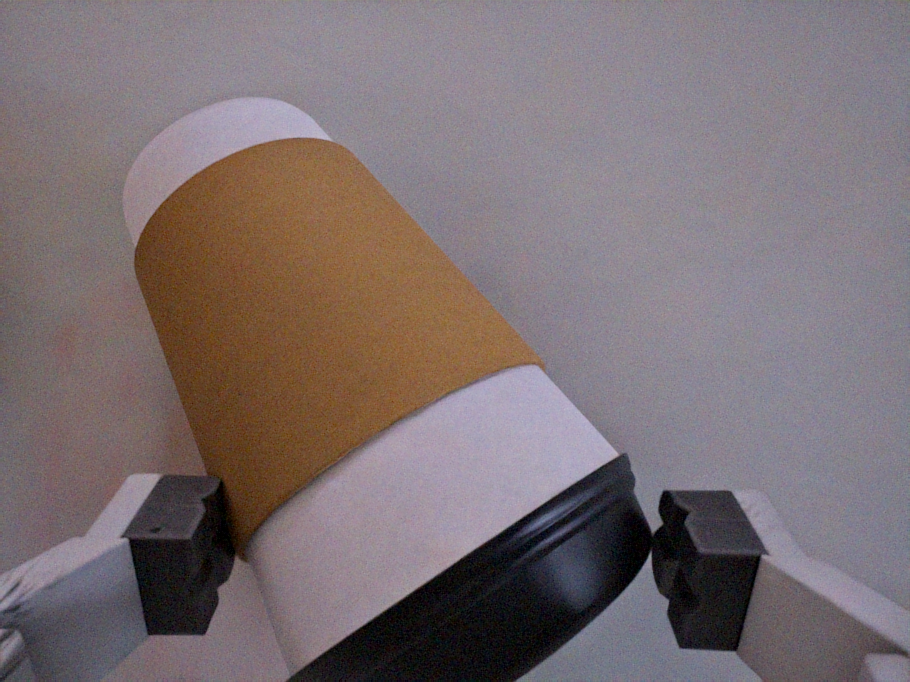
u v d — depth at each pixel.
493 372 0.103
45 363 0.172
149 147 0.124
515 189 0.161
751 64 0.157
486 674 0.085
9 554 0.166
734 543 0.094
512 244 0.159
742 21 0.159
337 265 0.107
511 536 0.087
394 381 0.097
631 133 0.159
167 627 0.099
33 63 0.187
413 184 0.165
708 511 0.101
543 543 0.089
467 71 0.167
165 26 0.182
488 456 0.094
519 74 0.165
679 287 0.152
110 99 0.181
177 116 0.177
